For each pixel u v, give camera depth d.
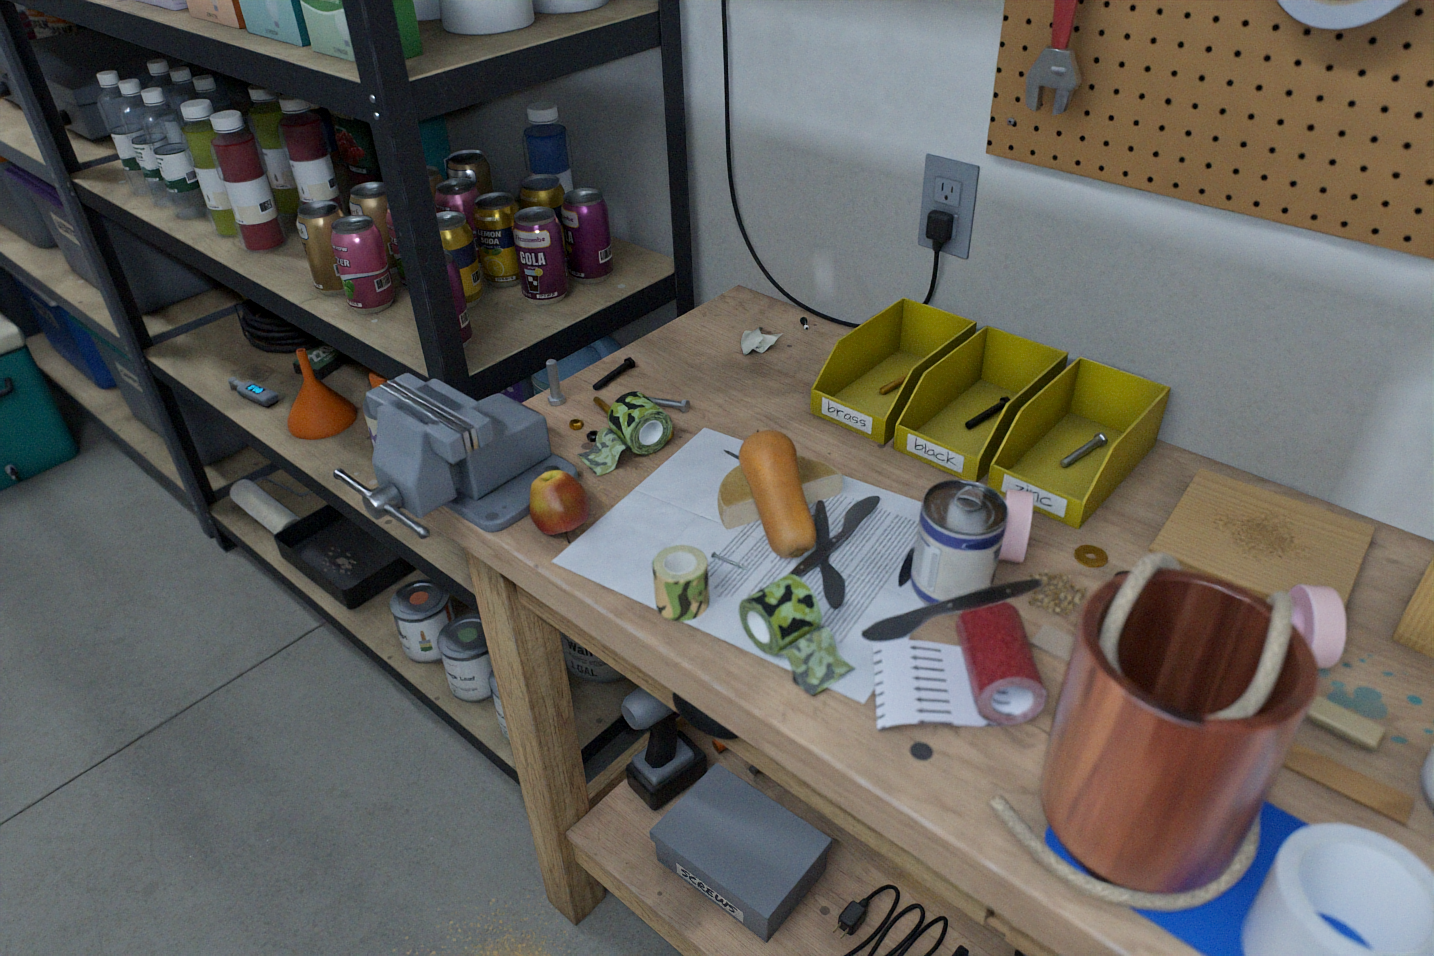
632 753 1.646
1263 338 1.026
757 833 1.421
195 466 2.326
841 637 0.921
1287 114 0.897
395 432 1.012
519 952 1.622
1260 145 0.924
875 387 1.251
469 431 0.989
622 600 0.969
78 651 2.185
